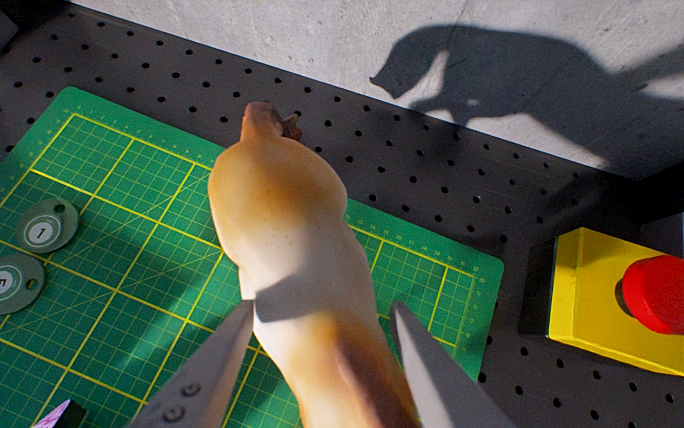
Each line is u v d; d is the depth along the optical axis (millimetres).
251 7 235
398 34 219
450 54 222
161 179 243
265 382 209
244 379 208
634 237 265
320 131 269
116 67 270
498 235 255
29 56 266
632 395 228
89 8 285
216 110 266
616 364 218
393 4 201
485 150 277
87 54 272
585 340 183
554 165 279
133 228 230
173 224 233
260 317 113
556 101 231
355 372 96
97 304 214
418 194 260
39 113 252
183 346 211
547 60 205
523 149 281
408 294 233
